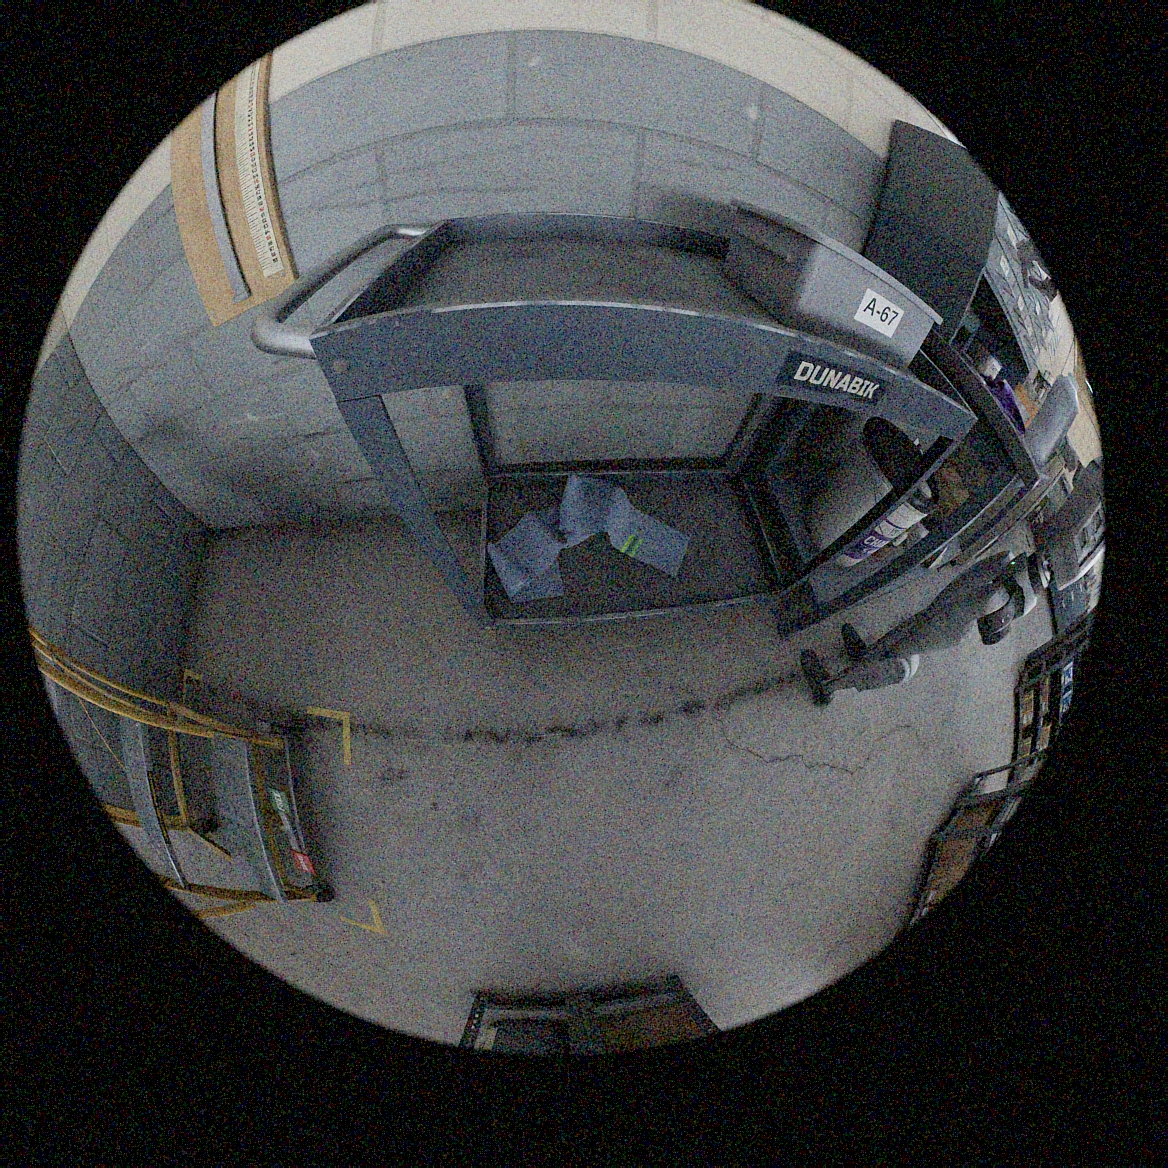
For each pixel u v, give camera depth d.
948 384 0.238
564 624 0.711
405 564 0.979
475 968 0.255
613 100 0.222
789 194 0.323
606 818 0.612
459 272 0.302
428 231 0.307
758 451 0.841
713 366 0.194
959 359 0.236
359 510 1.024
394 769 0.648
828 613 0.683
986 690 0.538
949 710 0.584
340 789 0.582
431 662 0.825
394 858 0.489
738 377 0.201
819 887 0.335
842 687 0.654
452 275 0.297
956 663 0.700
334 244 0.365
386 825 0.548
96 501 0.300
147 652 0.470
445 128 0.244
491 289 0.267
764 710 0.756
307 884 0.334
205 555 0.915
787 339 0.171
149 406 0.423
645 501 0.920
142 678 0.397
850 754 0.625
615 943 0.350
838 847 0.423
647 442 0.909
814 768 0.627
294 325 0.162
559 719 0.763
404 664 0.814
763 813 0.574
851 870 0.329
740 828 0.558
